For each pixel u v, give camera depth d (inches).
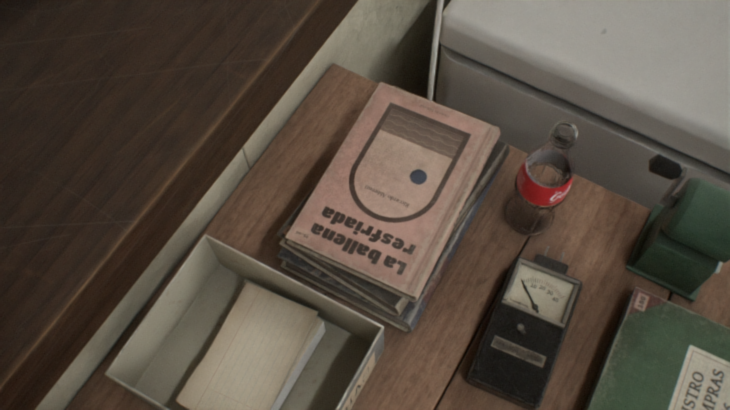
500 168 31.96
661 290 29.31
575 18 33.18
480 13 33.36
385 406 27.28
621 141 33.66
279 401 26.60
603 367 27.77
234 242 30.44
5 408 7.61
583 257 29.99
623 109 31.85
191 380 26.35
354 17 34.83
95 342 27.29
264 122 31.41
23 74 9.18
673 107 30.91
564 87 32.72
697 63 31.95
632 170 34.97
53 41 9.42
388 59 42.23
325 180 28.43
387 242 27.16
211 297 29.22
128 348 25.72
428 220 27.56
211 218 31.18
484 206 31.10
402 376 27.79
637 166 34.52
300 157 32.31
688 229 25.84
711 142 30.67
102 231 8.17
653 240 27.49
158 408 26.55
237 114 9.14
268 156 32.35
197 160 8.78
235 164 30.80
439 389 27.56
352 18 34.67
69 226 8.20
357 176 28.49
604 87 31.61
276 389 26.12
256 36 9.43
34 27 9.53
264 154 32.40
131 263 8.53
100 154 8.63
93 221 8.23
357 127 29.55
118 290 8.55
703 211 25.51
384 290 26.97
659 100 31.07
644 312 27.87
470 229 30.61
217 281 29.53
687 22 33.01
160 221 8.68
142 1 9.72
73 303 7.85
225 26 9.51
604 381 26.66
